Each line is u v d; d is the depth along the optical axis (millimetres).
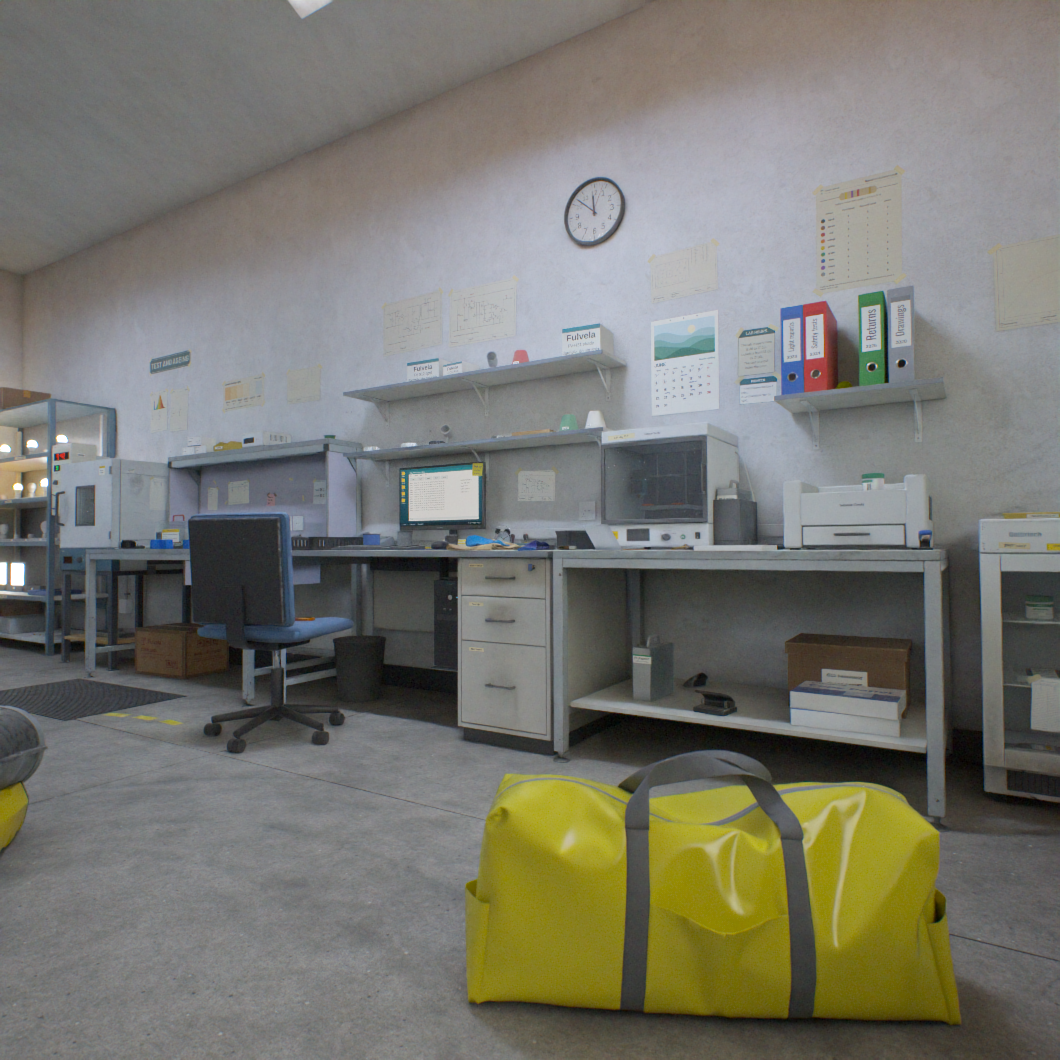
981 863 1728
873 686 2362
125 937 1415
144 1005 1205
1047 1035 1122
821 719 2194
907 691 2402
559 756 2570
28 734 1952
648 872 1159
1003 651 2433
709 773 1245
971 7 2567
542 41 3471
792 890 1132
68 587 4834
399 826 1971
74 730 3023
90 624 4252
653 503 3075
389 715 3269
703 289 3073
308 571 3833
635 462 3022
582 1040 1115
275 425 4551
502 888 1194
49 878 1670
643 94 3240
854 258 2757
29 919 1486
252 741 2840
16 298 6370
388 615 3908
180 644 4204
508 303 3611
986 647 2109
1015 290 2481
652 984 1134
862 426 2733
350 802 2158
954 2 2595
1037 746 2166
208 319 4945
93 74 3699
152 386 5296
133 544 4233
